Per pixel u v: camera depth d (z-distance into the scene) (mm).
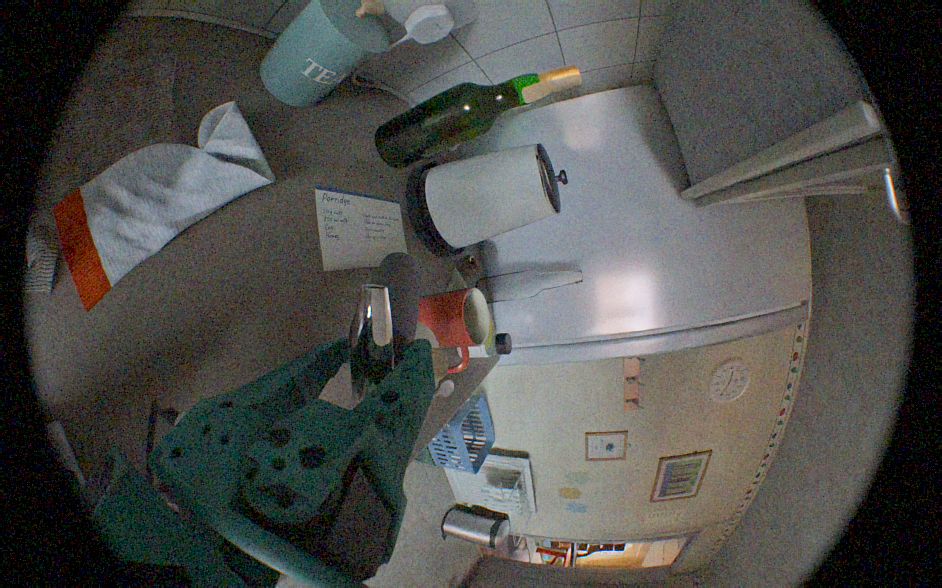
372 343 84
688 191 385
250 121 178
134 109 55
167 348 110
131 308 85
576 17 247
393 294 134
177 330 121
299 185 238
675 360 1009
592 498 1305
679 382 1009
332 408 53
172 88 82
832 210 347
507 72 400
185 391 116
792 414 639
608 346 568
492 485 1303
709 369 930
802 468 384
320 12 127
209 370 140
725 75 159
